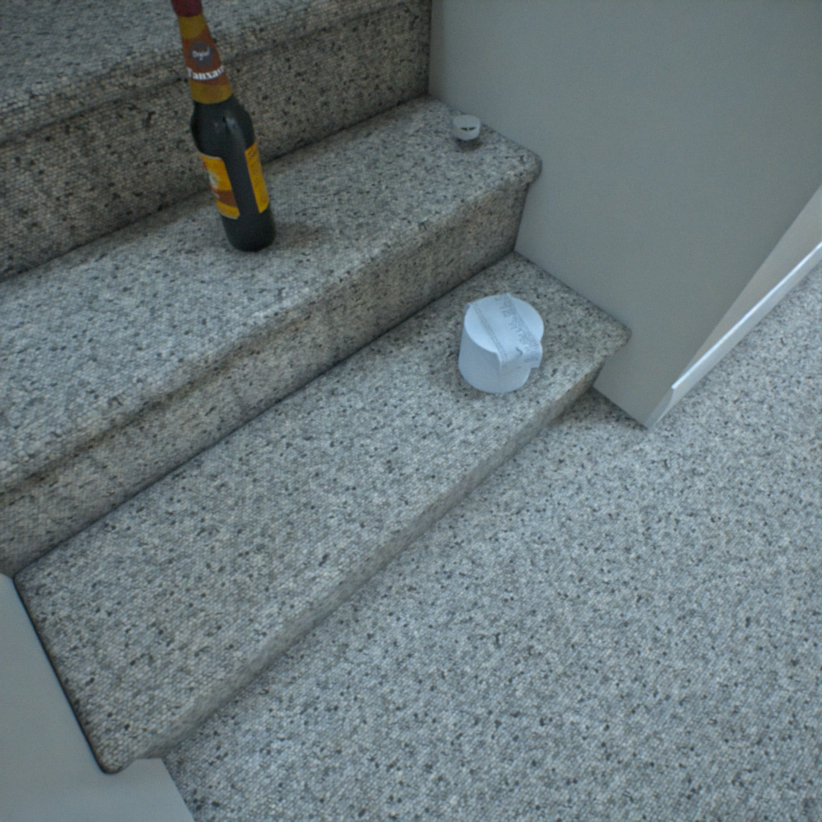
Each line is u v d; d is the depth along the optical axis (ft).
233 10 2.144
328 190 2.497
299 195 2.473
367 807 2.197
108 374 1.883
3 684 1.603
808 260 3.558
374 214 2.402
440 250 2.711
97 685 1.885
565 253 2.966
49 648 1.955
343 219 2.379
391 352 2.756
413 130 2.799
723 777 2.267
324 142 2.725
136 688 1.882
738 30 1.796
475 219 2.745
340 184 2.525
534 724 2.372
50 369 1.892
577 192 2.675
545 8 2.265
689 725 2.375
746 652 2.547
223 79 1.718
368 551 2.182
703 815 2.193
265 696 2.420
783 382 3.461
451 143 2.734
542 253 3.101
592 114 2.377
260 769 2.265
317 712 2.388
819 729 2.369
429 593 2.686
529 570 2.758
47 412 1.791
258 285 2.140
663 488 3.027
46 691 1.802
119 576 2.101
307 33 2.306
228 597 2.062
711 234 2.271
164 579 2.097
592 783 2.252
